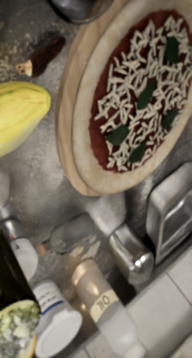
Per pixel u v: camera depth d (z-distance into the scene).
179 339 0.690
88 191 0.543
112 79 0.436
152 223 0.718
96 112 0.459
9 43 0.342
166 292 0.758
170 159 0.691
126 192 0.642
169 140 0.613
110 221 0.656
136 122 0.521
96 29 0.392
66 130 0.444
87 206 0.581
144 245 0.664
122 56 0.431
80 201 0.561
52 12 0.357
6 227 0.458
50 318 0.613
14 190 0.452
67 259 0.624
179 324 0.710
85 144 0.466
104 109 0.460
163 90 0.530
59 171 0.492
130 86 0.465
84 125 0.448
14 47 0.347
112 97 0.456
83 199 0.564
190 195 0.800
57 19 0.365
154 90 0.516
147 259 0.644
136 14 0.403
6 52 0.345
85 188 0.533
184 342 0.636
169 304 0.740
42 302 0.572
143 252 0.646
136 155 0.550
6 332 0.306
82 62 0.404
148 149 0.579
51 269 0.606
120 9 0.399
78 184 0.516
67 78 0.402
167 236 0.778
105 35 0.396
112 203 0.629
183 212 0.812
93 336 0.671
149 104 0.515
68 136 0.452
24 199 0.473
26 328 0.319
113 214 0.650
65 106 0.422
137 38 0.438
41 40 0.366
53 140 0.454
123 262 0.655
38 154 0.449
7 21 0.328
